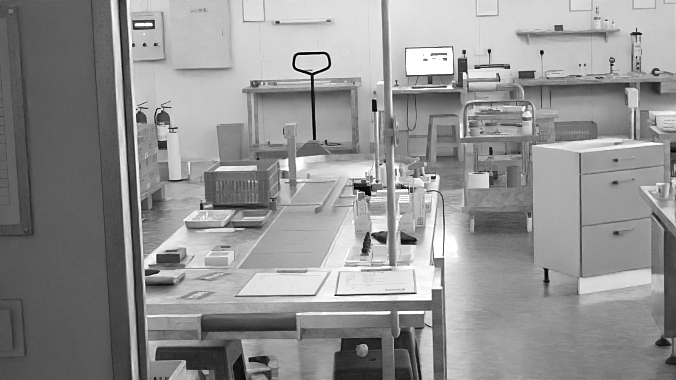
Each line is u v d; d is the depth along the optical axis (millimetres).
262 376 6285
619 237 8080
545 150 8186
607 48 14509
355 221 5786
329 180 7425
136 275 2061
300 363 6739
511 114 10932
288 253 5400
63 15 1976
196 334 4656
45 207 2018
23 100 1994
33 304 2041
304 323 4381
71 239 2022
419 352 6866
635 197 8101
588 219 7964
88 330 2039
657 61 14484
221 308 3766
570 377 6346
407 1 14615
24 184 2009
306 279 4008
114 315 2028
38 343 2049
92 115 1993
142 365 2080
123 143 2014
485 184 10090
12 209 2017
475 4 14552
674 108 14538
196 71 14910
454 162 14177
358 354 5058
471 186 10105
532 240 9743
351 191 6994
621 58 14511
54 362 2051
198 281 4055
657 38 14451
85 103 1992
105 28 1969
